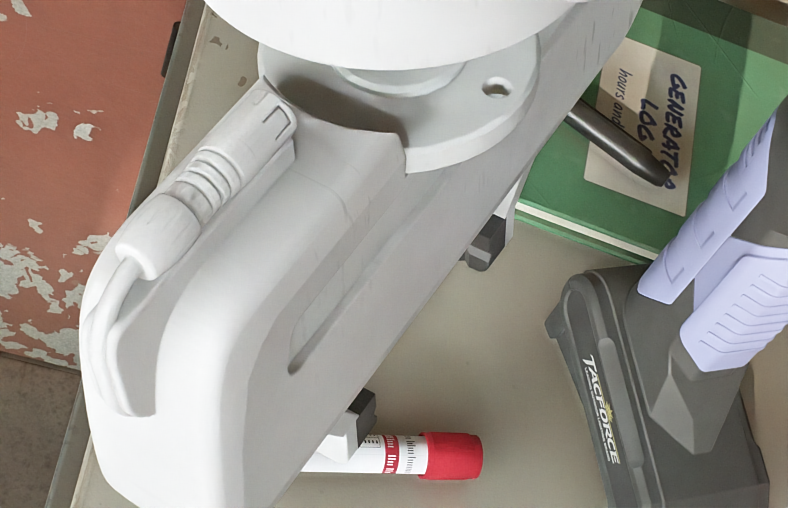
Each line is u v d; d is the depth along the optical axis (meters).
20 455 1.340
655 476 0.460
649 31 0.604
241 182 0.271
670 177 0.559
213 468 0.285
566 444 0.489
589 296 0.476
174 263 0.261
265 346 0.278
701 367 0.449
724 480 0.468
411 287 0.338
